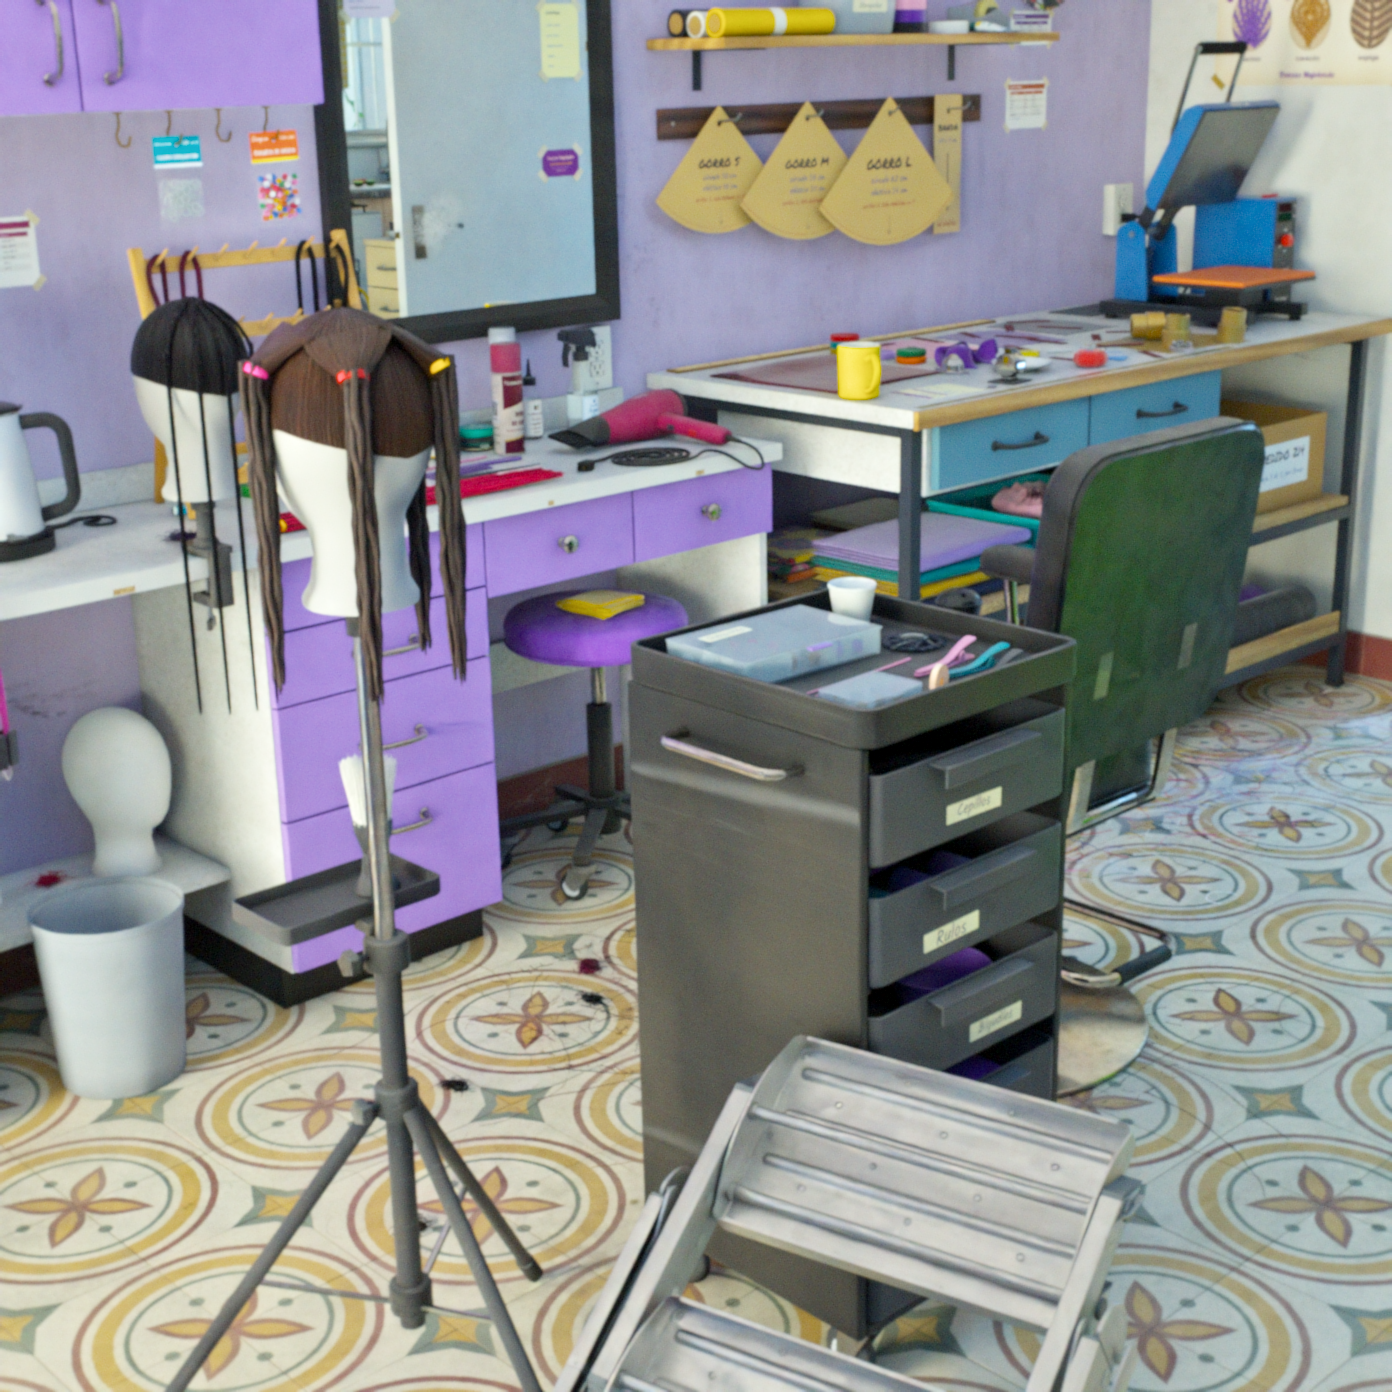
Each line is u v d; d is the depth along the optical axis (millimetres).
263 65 3140
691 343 4232
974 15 4516
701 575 4026
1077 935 3616
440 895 3501
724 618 2465
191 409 2919
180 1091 3137
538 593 4088
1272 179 4916
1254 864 3909
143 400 2954
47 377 3291
